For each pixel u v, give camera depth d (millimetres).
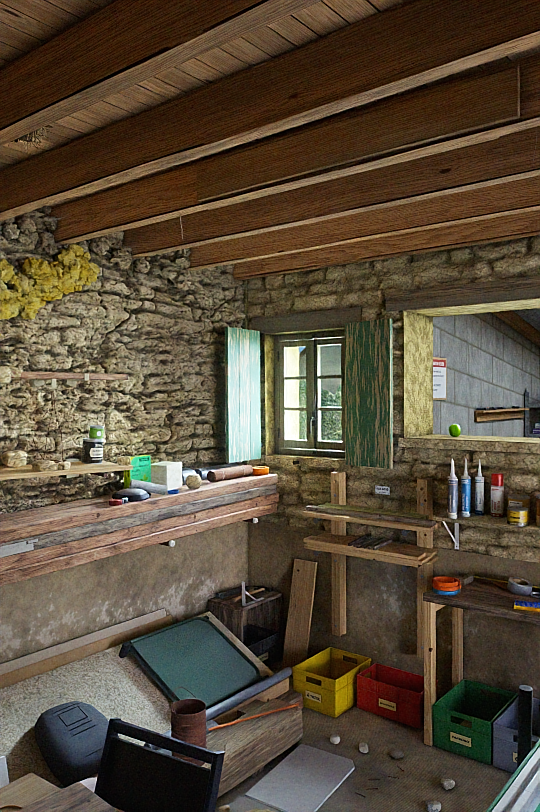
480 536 3739
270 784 3122
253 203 3306
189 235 3591
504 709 3422
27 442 3431
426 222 3250
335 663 4239
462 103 2093
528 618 3135
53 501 3605
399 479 4075
